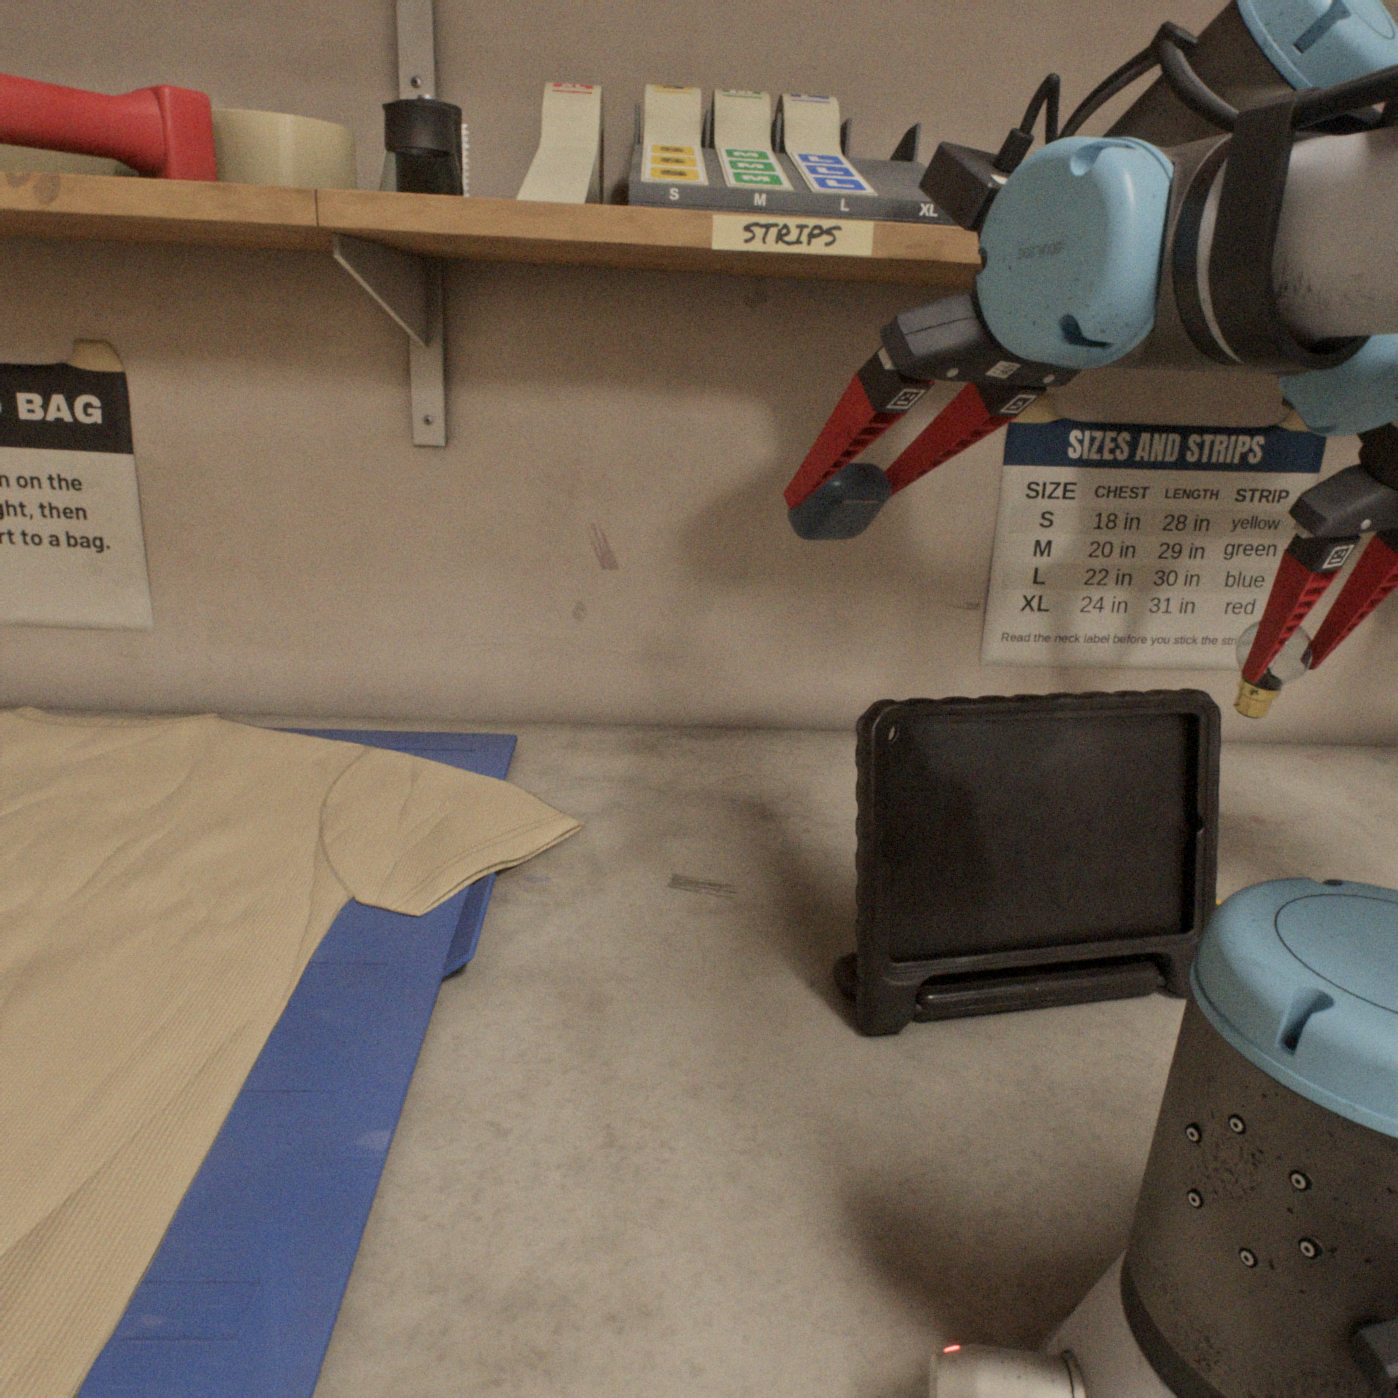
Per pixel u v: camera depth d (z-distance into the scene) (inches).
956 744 21.59
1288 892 11.11
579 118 26.65
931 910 21.75
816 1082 19.94
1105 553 36.19
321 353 32.72
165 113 22.79
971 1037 21.46
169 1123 17.38
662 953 23.77
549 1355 14.39
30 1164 16.33
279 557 34.79
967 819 21.78
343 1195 16.32
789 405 33.99
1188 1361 10.70
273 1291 14.66
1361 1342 9.19
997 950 22.20
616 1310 15.10
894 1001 21.15
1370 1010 9.15
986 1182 17.77
